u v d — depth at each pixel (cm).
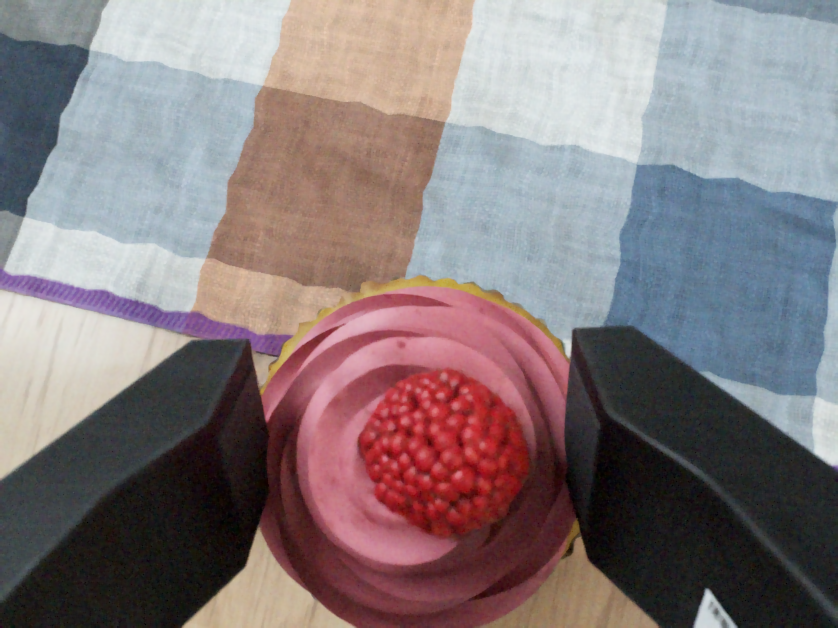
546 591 13.7
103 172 16.2
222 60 16.7
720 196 15.4
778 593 5.5
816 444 14.0
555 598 13.7
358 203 15.7
